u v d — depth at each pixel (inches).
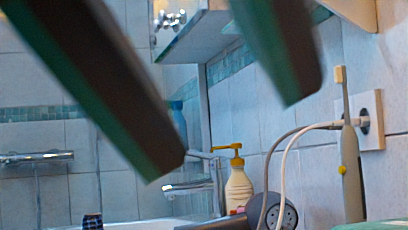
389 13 39.55
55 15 3.39
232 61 71.70
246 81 67.28
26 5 3.26
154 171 4.89
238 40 69.18
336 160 47.81
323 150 49.90
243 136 69.32
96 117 4.14
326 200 49.89
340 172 37.89
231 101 72.90
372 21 40.87
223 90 75.88
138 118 4.34
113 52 3.86
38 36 3.43
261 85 62.86
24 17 3.30
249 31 4.73
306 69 4.84
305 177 53.61
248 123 67.41
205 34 65.46
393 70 39.49
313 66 4.86
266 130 62.16
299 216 55.36
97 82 3.91
